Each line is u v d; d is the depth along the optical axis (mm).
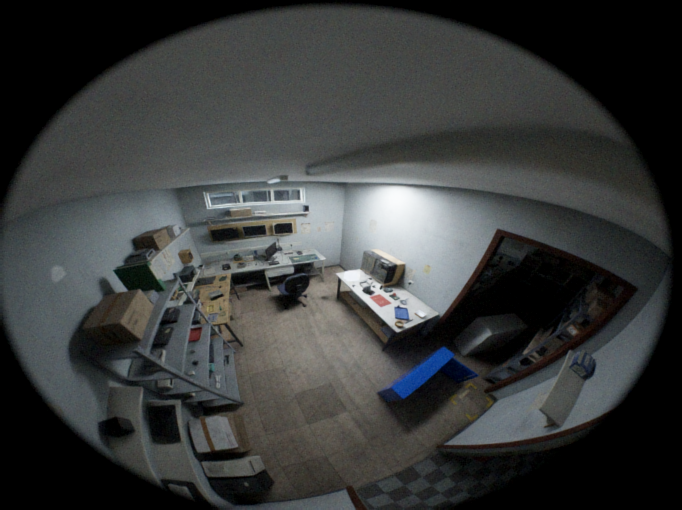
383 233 2826
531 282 2981
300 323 2749
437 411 1347
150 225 1551
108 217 889
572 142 68
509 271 3076
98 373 446
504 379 1352
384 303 2306
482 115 113
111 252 923
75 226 562
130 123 95
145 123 111
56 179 125
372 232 3084
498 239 1319
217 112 139
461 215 1599
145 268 948
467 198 1481
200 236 2932
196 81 64
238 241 3243
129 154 205
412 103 124
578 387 372
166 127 144
